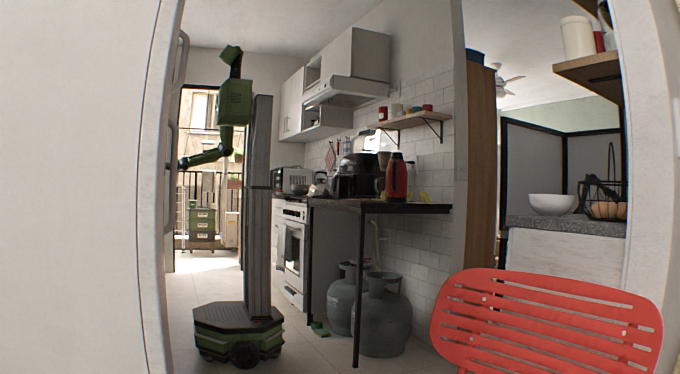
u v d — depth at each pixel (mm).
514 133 2738
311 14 3230
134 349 181
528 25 3002
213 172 5723
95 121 171
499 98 4182
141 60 180
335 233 2744
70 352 164
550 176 2951
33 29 149
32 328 154
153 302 186
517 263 965
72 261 167
